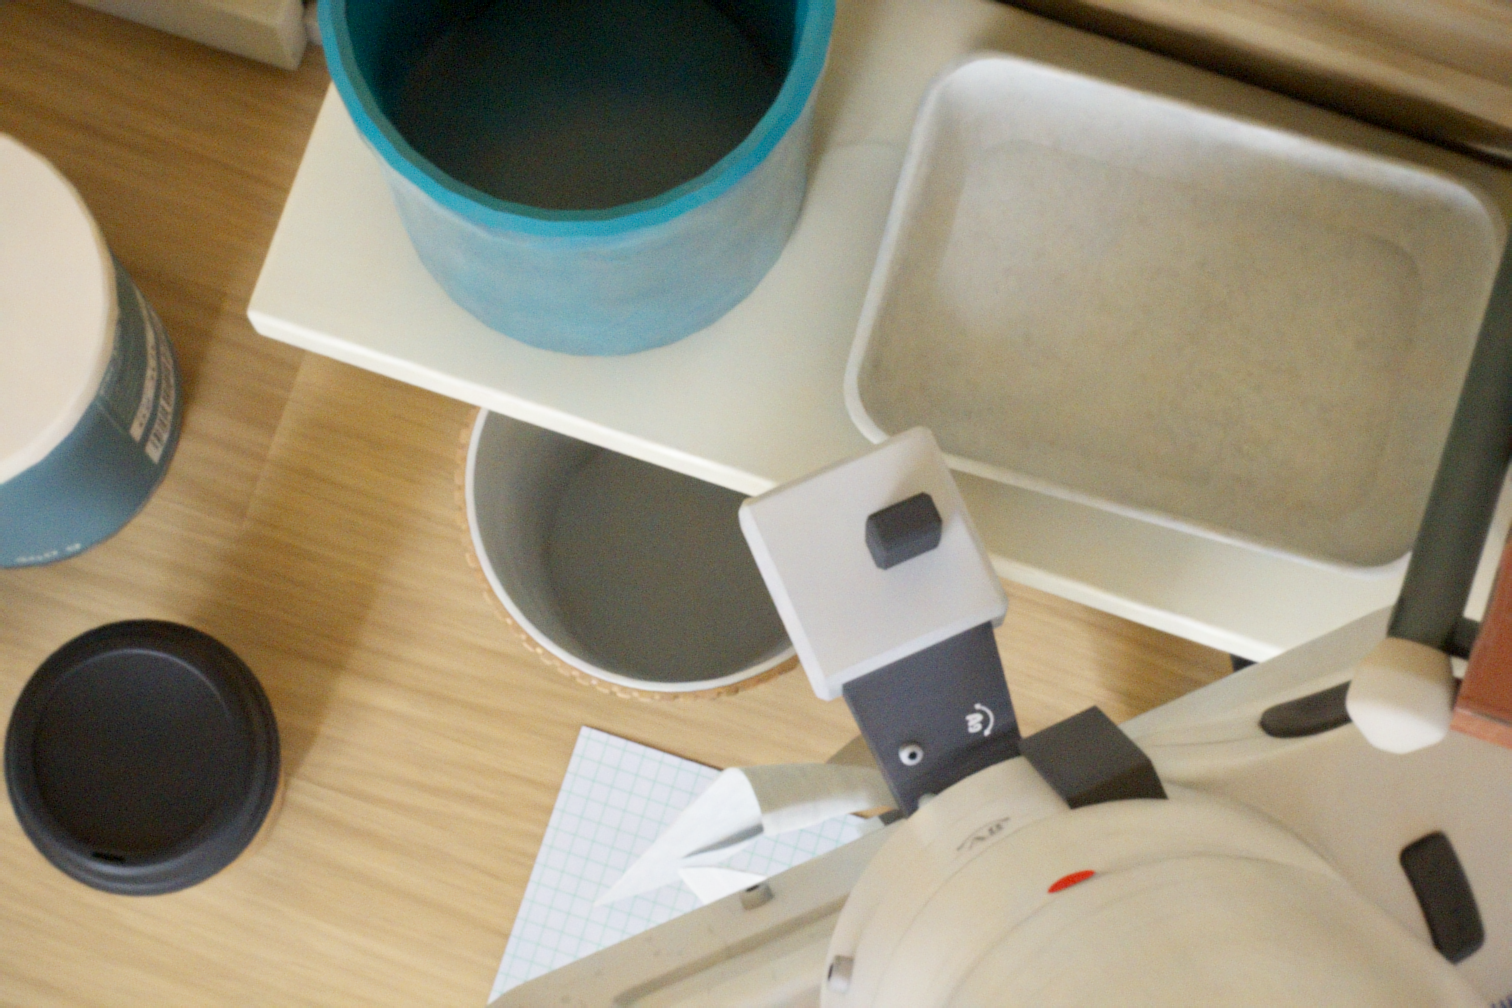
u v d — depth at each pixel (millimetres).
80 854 915
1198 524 799
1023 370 821
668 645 1030
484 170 824
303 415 1043
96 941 1021
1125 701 1032
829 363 827
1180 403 821
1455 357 813
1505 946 636
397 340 827
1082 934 540
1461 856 632
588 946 1020
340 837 1025
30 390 911
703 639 1031
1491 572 820
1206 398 821
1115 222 827
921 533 661
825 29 708
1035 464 815
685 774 1028
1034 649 1034
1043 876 586
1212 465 819
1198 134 821
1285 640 818
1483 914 634
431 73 827
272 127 1055
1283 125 835
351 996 1019
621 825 1025
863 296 829
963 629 677
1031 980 537
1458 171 834
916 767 687
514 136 826
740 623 1031
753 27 815
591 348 814
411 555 1037
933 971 588
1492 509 453
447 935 1021
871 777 790
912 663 678
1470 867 633
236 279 1048
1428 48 784
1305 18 792
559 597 1032
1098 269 825
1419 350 822
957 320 823
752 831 897
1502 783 636
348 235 830
